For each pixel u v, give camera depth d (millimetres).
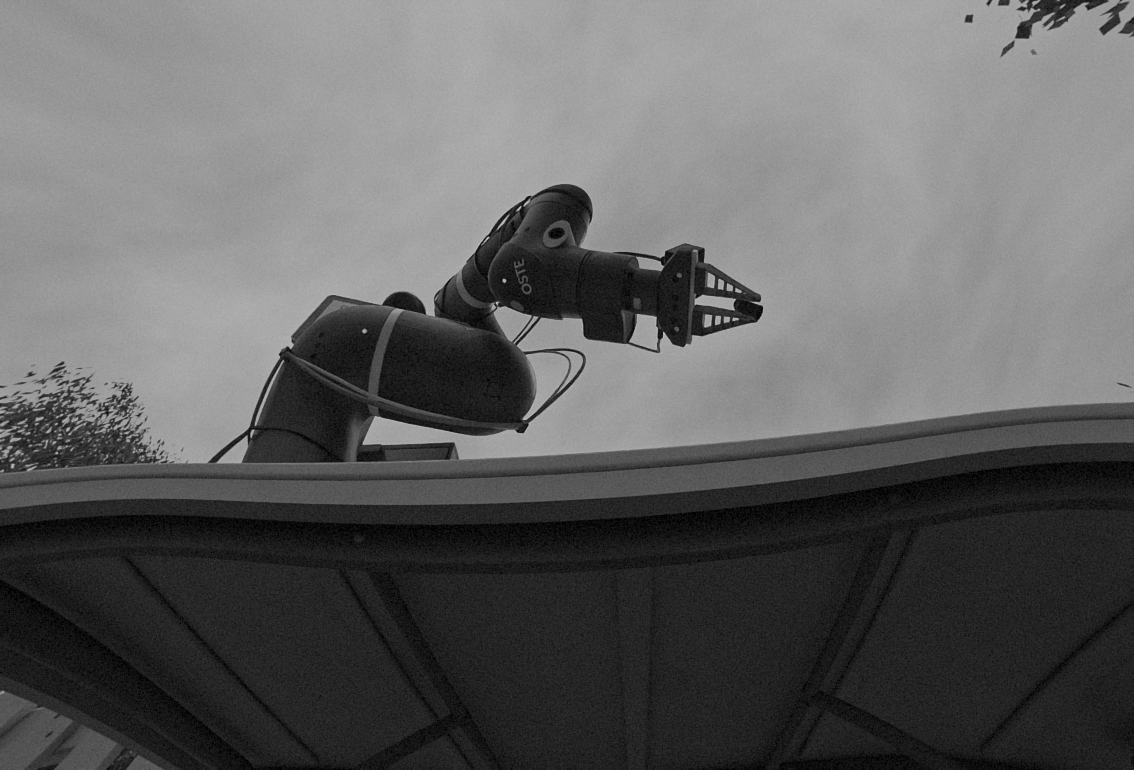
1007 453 274
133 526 327
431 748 548
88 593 403
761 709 480
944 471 281
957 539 344
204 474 325
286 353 594
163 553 313
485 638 399
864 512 290
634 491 289
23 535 332
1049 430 281
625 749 531
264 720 520
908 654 433
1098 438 271
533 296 636
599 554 293
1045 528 338
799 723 454
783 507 305
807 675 443
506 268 640
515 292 643
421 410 568
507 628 389
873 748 554
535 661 416
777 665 428
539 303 639
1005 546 350
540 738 514
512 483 304
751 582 358
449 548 304
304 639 423
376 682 457
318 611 394
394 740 541
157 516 335
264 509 304
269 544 310
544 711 472
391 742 546
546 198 698
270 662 455
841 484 284
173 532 320
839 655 425
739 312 604
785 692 460
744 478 288
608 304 612
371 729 527
